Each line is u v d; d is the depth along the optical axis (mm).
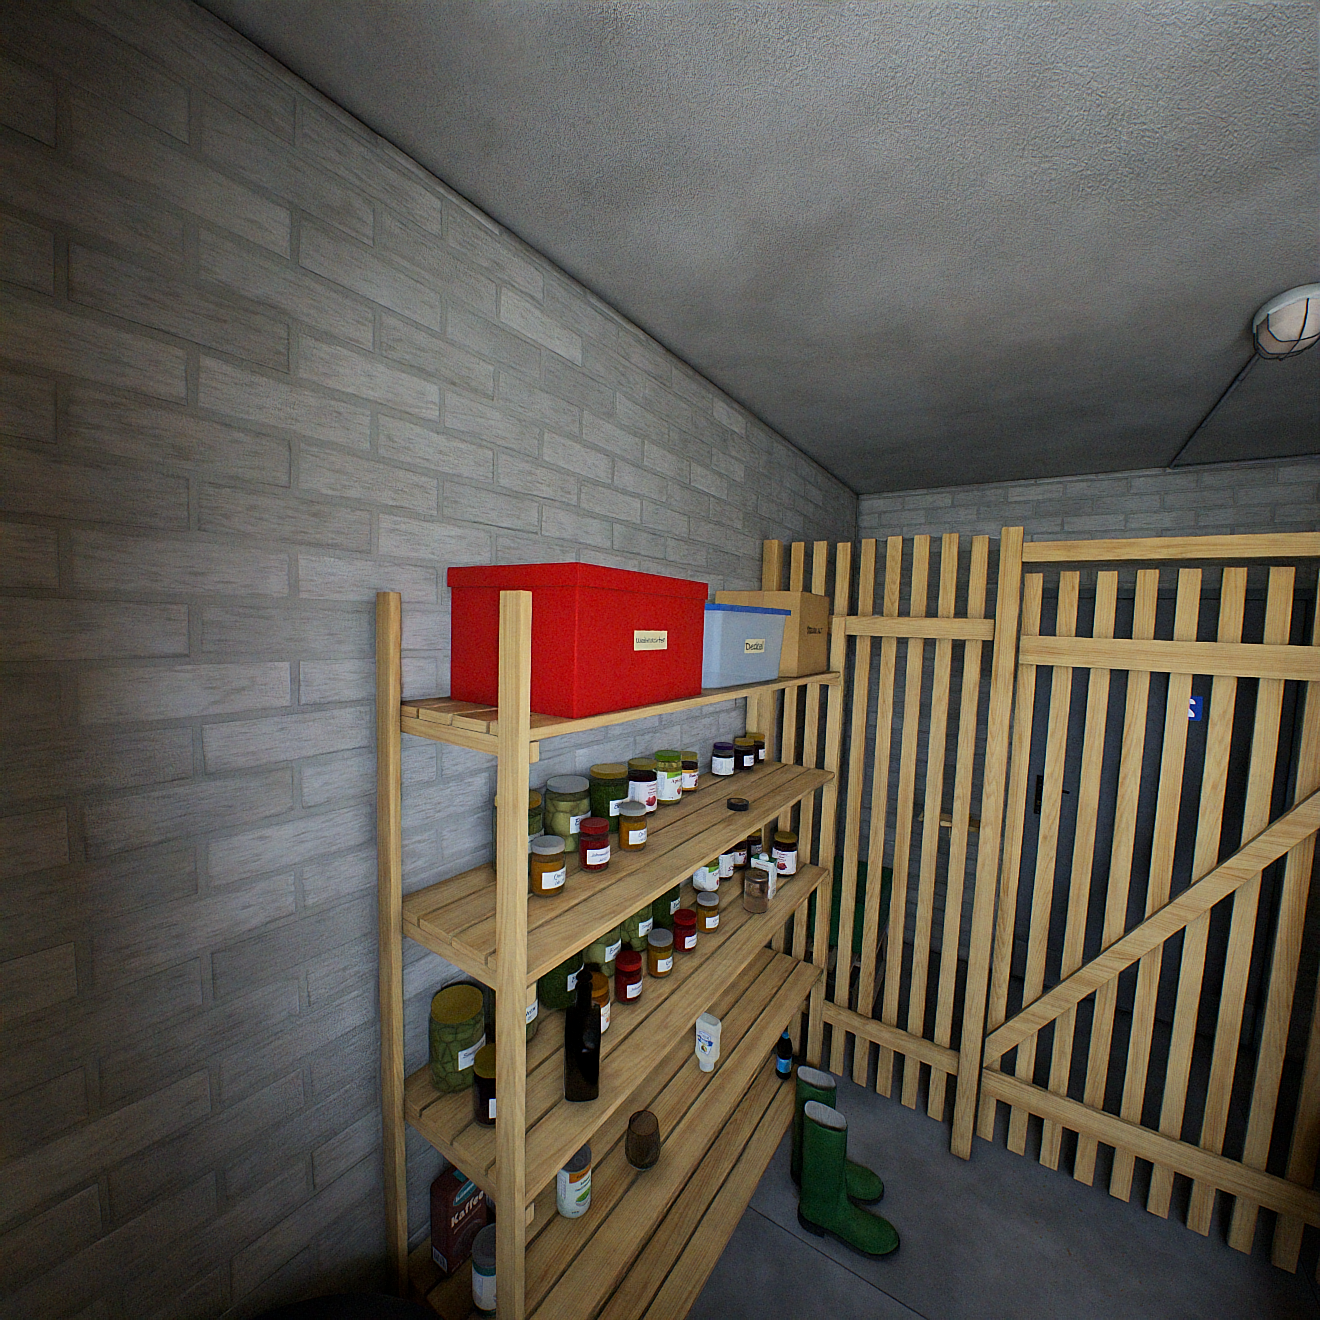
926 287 1261
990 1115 1882
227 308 744
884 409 1988
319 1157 919
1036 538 2798
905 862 2015
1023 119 824
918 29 703
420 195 959
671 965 1381
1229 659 1495
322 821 896
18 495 599
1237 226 1012
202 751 760
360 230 880
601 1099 1009
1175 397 1769
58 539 630
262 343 782
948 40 714
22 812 619
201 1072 775
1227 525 2396
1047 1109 1768
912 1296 1470
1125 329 1390
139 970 712
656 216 1070
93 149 624
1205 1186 1564
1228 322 1329
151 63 659
